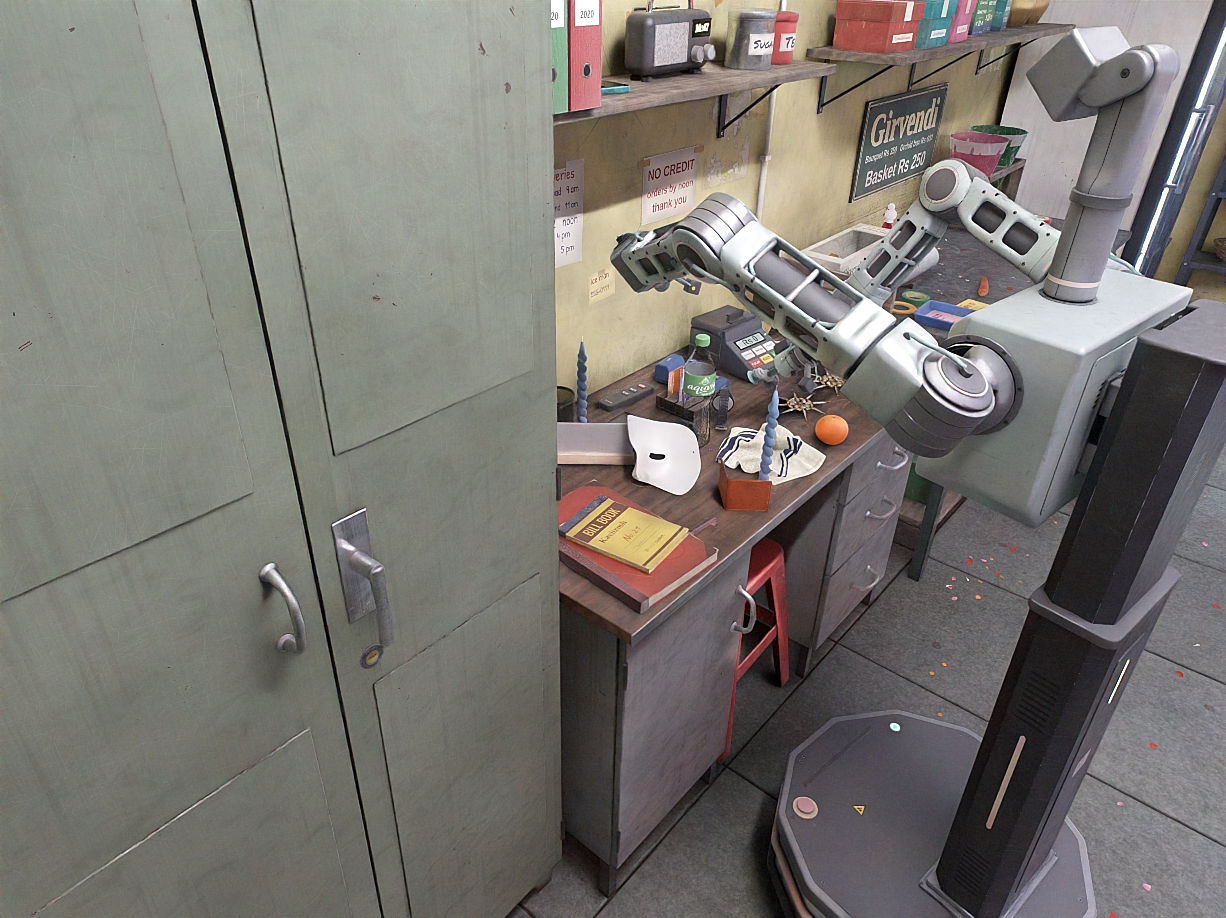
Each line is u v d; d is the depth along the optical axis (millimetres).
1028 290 1122
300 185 764
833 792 1667
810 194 2510
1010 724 1256
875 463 2027
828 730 1797
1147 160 3185
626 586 1369
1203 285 4220
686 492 1654
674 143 1926
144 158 660
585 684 1480
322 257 806
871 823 1611
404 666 1110
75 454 698
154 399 731
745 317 2140
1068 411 1005
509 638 1274
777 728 2122
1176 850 1874
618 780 1535
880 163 2774
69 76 606
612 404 1928
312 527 914
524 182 970
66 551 721
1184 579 2678
